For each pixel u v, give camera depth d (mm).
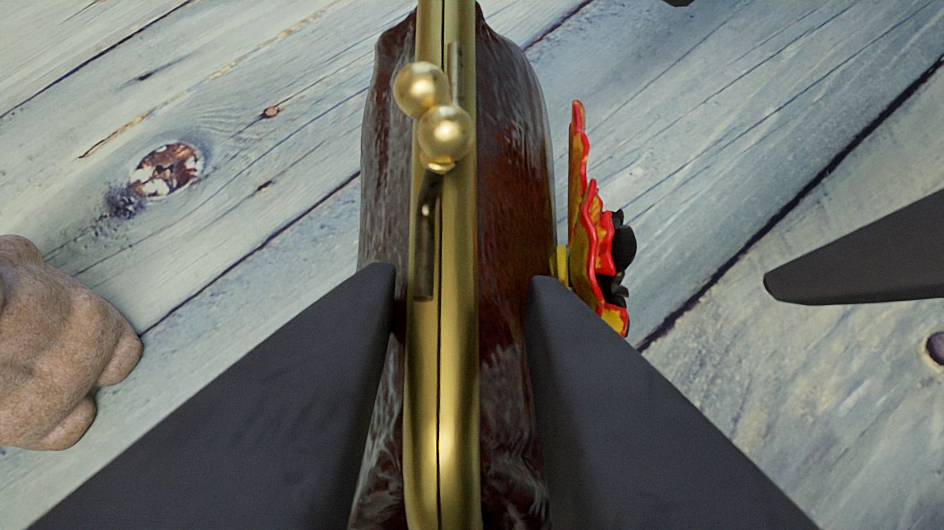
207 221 225
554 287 110
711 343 206
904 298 89
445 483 90
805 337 206
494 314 114
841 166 230
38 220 226
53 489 192
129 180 232
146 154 236
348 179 231
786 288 95
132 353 201
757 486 64
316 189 229
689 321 209
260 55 253
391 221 125
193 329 210
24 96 247
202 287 216
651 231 221
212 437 63
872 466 191
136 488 55
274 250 221
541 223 143
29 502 191
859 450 193
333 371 76
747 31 253
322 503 57
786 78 244
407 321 101
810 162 230
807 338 206
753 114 239
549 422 84
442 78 92
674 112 239
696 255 217
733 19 256
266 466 59
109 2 264
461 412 92
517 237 128
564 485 72
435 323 96
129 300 215
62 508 52
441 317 97
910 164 229
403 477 100
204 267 219
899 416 196
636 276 215
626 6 259
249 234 223
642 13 258
